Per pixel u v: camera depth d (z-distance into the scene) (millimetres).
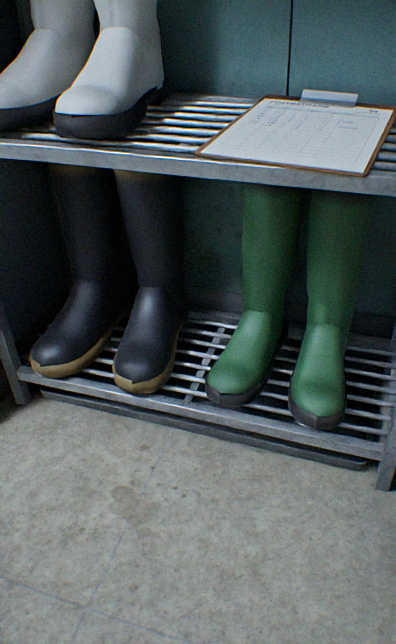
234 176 692
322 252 899
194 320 1216
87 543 889
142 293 1077
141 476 995
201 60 935
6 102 765
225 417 976
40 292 1227
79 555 872
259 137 744
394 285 1078
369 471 992
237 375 967
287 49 882
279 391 1158
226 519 920
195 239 1158
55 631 770
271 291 996
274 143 723
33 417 1121
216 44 911
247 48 900
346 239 871
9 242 1089
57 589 825
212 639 760
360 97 892
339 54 862
